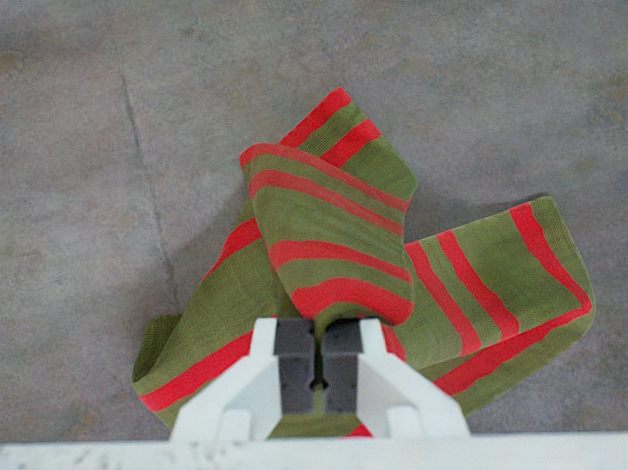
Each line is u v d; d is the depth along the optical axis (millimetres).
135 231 233
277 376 106
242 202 232
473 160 228
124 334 230
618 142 226
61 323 232
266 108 234
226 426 85
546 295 203
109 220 234
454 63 232
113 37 240
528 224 224
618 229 223
